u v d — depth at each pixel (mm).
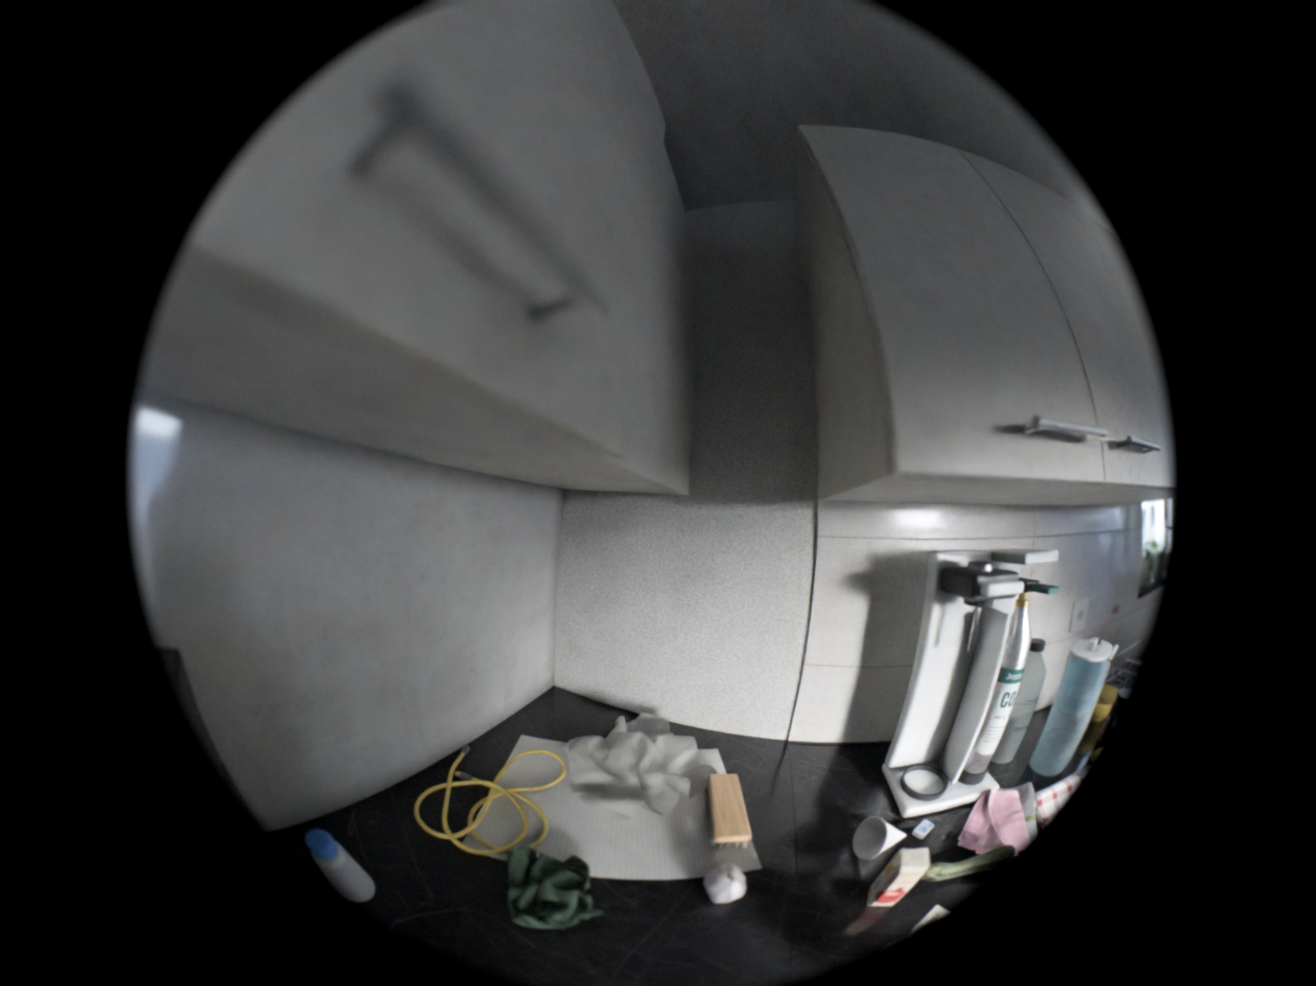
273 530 186
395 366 97
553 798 332
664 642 633
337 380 103
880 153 267
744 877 175
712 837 268
